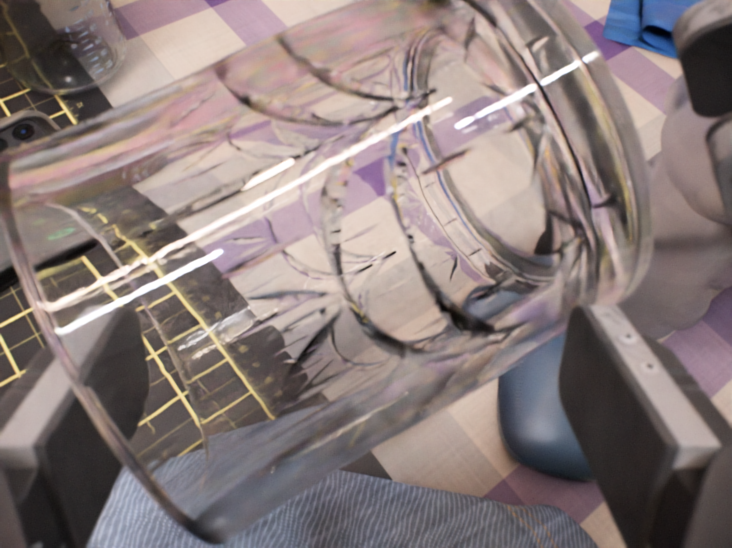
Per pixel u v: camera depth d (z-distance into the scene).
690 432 0.078
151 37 0.358
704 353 0.274
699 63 0.099
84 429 0.087
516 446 0.228
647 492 0.082
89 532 0.089
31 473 0.077
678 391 0.086
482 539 0.211
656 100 0.357
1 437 0.077
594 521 0.235
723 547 0.062
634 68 0.370
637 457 0.085
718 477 0.070
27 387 0.093
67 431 0.082
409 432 0.248
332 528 0.208
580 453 0.224
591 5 0.399
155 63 0.347
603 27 0.388
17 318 0.260
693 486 0.075
